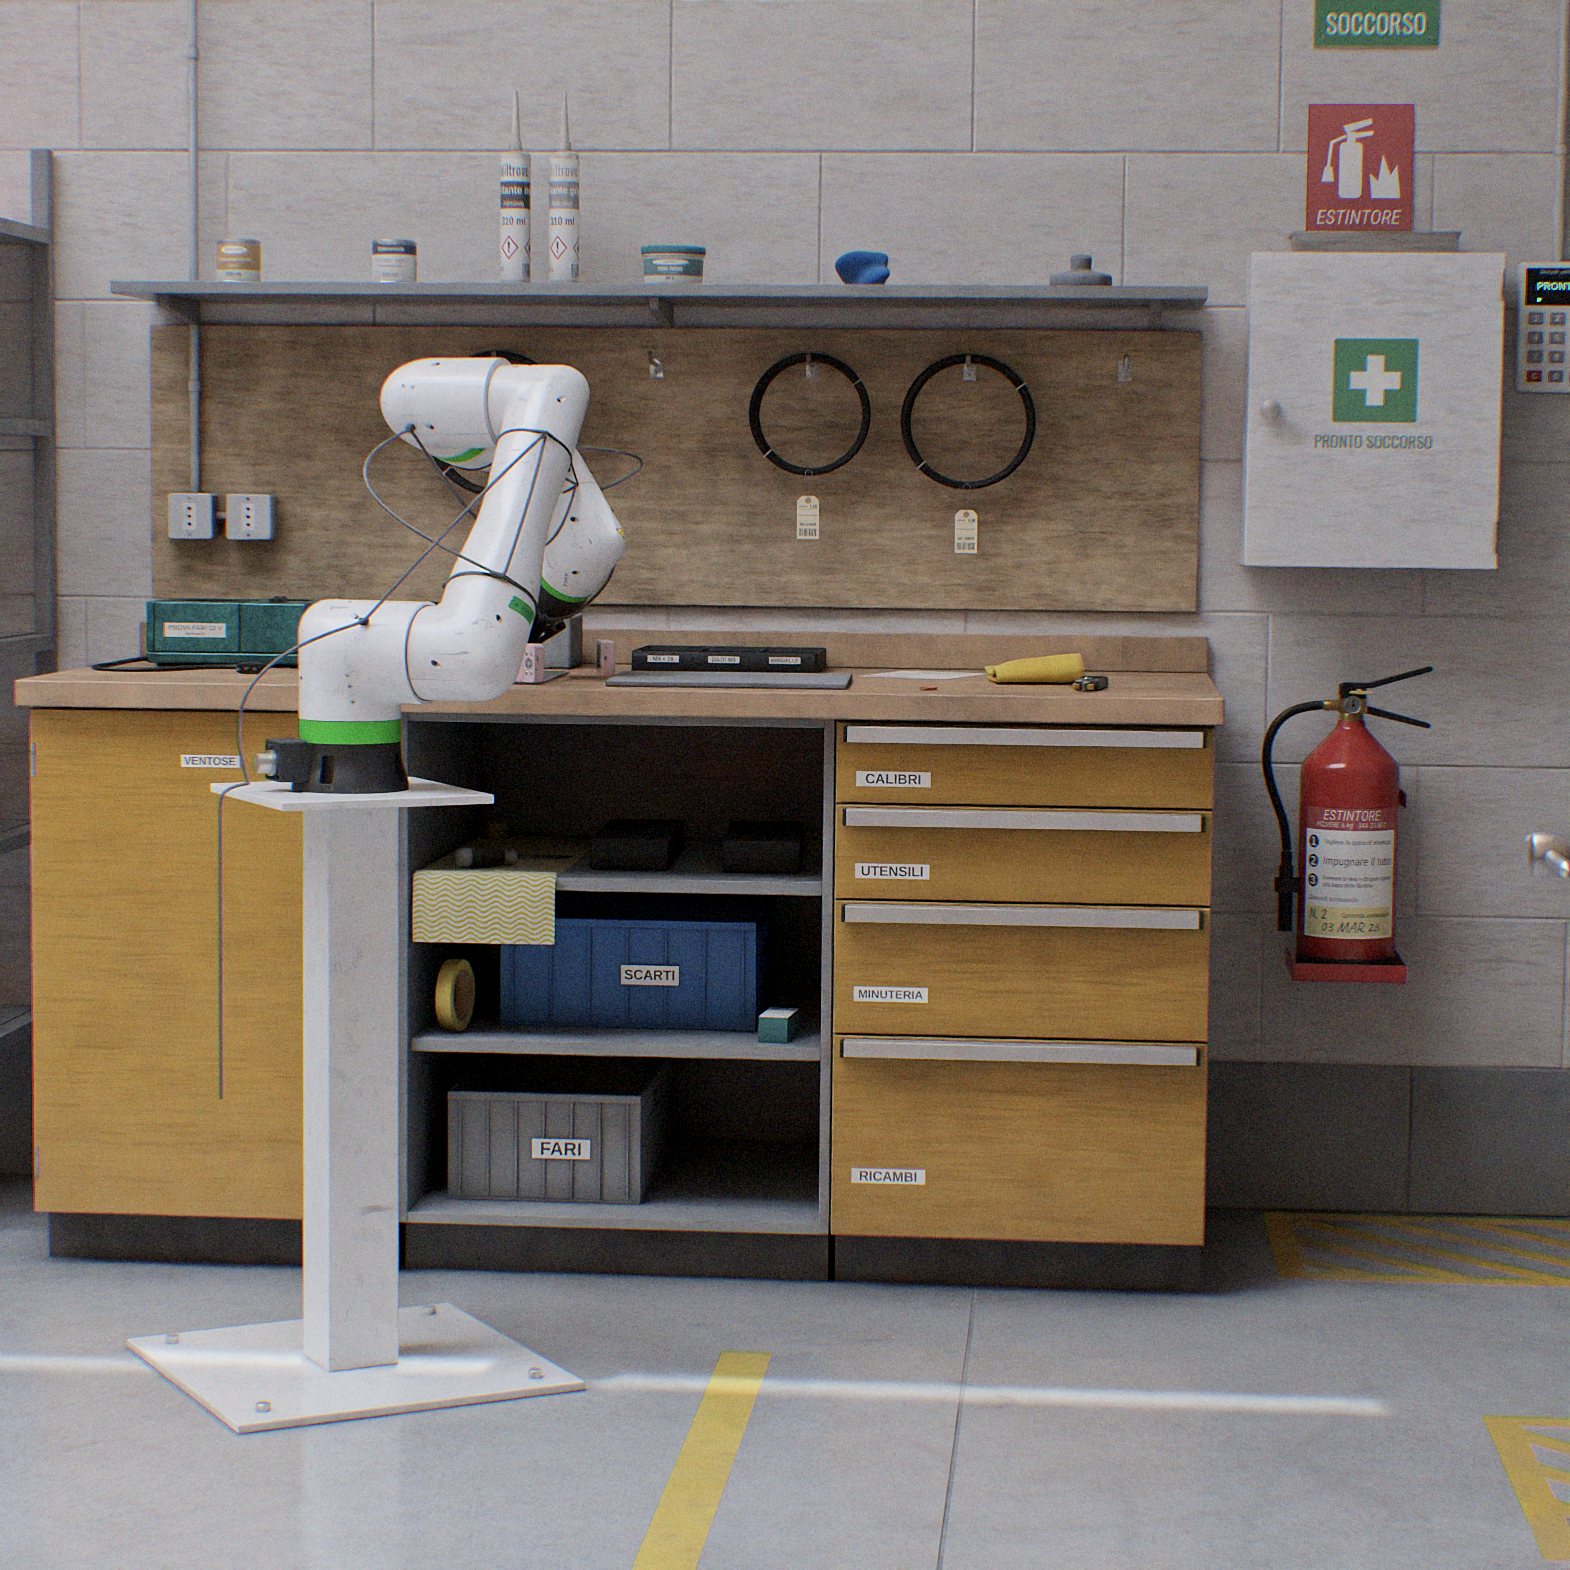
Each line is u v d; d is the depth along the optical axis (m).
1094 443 5.542
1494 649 5.530
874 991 4.998
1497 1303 5.004
